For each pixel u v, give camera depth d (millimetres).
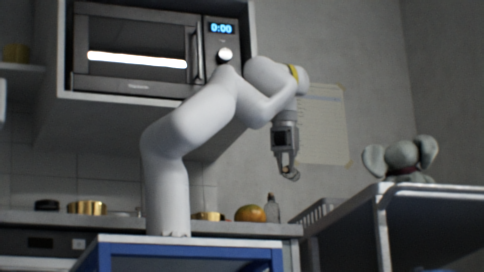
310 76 3453
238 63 2892
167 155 2178
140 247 1940
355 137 3424
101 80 2724
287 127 2809
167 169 2155
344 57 3532
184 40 2861
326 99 3439
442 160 3341
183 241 1973
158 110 2769
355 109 3466
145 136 2202
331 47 3528
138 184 3084
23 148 2999
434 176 3381
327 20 3566
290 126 2806
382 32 3631
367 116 3473
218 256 1986
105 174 3059
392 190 2300
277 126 2816
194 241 1980
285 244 2521
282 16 3506
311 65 3471
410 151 2591
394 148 2602
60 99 2659
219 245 1995
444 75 3370
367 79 3531
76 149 3022
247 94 2410
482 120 3133
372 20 3636
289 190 3262
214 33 2902
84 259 2040
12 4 3168
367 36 3601
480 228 2720
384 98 3526
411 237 2762
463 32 3275
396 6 3700
